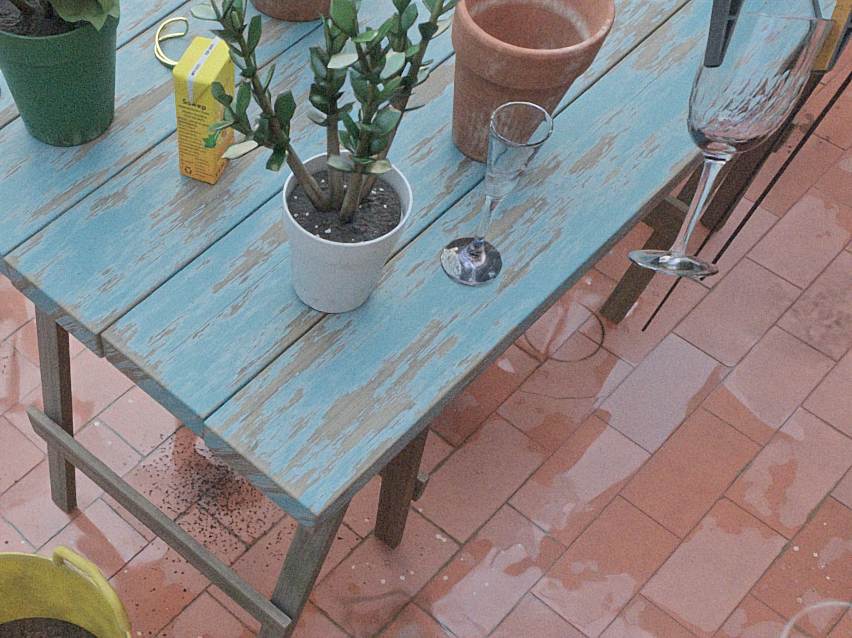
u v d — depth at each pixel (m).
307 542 1.038
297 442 0.682
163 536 1.253
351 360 0.711
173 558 1.485
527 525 1.492
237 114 0.576
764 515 1.488
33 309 1.705
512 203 0.774
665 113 0.812
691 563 1.456
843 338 1.628
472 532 1.489
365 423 0.687
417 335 0.719
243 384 0.707
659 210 1.449
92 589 1.161
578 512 1.499
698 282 1.689
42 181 0.799
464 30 0.687
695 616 1.419
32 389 1.631
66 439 1.276
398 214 0.661
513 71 0.683
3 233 0.775
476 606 1.436
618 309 1.632
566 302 1.677
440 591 1.448
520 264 0.746
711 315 1.656
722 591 1.435
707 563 1.455
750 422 1.561
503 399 1.594
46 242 0.770
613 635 1.411
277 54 0.860
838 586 1.433
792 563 1.451
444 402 0.713
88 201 0.788
